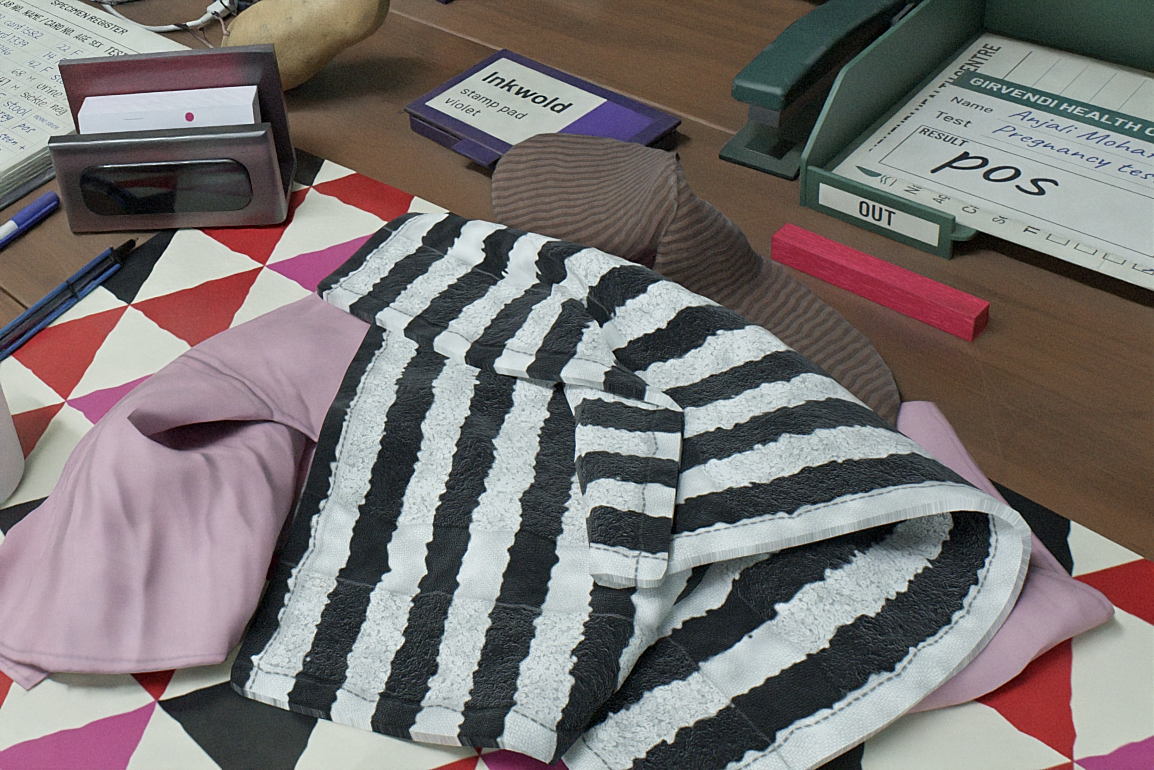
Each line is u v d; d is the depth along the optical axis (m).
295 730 0.446
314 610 0.479
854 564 0.435
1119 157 0.582
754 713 0.408
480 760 0.425
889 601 0.427
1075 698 0.407
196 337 0.620
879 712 0.402
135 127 0.694
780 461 0.462
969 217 0.570
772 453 0.466
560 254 0.569
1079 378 0.508
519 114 0.697
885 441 0.459
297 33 0.733
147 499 0.485
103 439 0.500
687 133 0.682
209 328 0.624
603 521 0.453
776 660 0.420
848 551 0.438
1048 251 0.545
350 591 0.483
